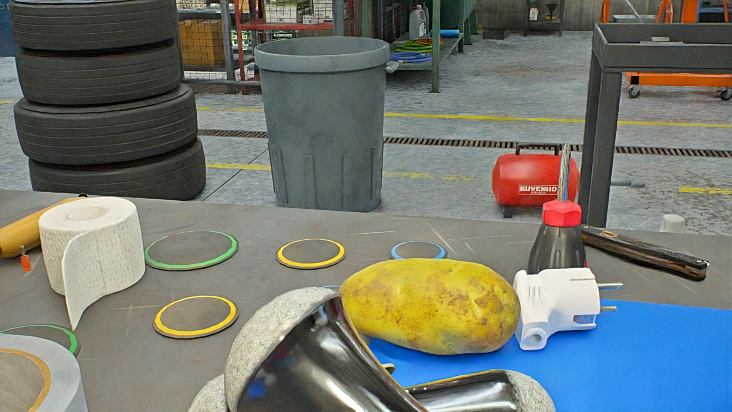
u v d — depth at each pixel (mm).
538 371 386
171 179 3088
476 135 4187
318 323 249
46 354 334
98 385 386
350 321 266
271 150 3001
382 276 405
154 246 552
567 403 359
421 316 386
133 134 2916
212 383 287
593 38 1975
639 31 1976
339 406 241
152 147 2986
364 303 399
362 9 5242
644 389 369
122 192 2975
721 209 3010
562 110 4721
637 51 1621
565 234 453
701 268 480
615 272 500
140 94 2958
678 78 4876
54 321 452
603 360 394
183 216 618
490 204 3123
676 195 3179
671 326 426
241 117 4729
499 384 294
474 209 3071
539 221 2929
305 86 2737
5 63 7052
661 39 1927
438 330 383
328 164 2867
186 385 384
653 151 3831
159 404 369
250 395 243
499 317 381
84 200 516
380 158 3050
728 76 4816
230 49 5334
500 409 285
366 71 2784
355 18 5394
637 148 3873
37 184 3050
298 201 2965
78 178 2937
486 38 7913
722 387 369
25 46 2850
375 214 613
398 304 394
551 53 6914
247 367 241
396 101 5081
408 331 389
